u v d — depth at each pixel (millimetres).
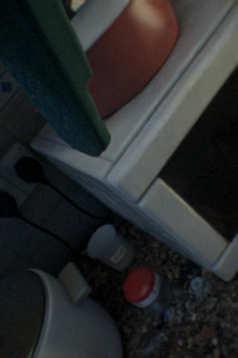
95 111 136
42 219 766
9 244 742
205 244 447
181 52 438
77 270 551
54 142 570
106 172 393
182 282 566
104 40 406
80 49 112
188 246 436
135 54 421
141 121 404
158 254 641
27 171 671
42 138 628
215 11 443
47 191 758
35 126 716
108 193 469
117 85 434
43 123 723
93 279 726
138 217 493
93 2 456
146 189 387
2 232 729
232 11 414
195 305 525
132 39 415
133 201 384
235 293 492
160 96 409
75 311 506
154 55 435
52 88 114
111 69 422
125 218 706
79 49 112
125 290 557
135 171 373
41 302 483
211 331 483
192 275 561
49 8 94
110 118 467
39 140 630
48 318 463
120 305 630
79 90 120
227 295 499
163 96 409
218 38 398
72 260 824
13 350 450
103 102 450
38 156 732
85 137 142
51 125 150
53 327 457
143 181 380
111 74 425
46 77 109
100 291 689
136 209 427
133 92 449
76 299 508
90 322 517
